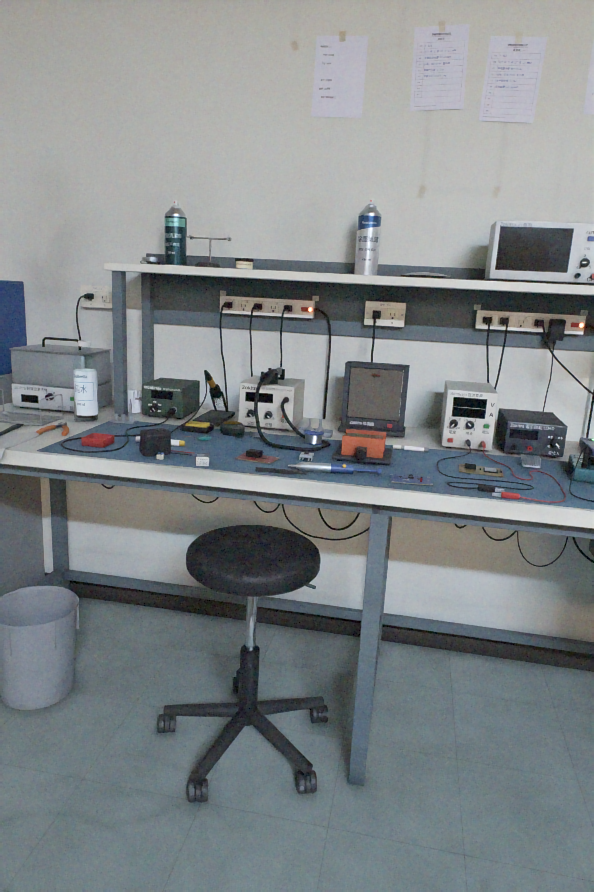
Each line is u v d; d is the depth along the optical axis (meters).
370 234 1.787
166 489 1.493
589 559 2.002
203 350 2.125
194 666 2.035
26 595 1.918
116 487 2.305
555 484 1.440
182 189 2.016
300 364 2.074
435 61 1.802
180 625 2.271
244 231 2.010
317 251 1.982
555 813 1.534
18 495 2.227
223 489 1.466
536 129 1.795
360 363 1.820
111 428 1.747
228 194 1.993
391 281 1.664
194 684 1.944
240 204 1.993
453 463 1.573
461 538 2.108
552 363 1.853
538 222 1.609
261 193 1.973
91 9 1.943
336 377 2.062
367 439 1.530
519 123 1.799
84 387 1.789
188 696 1.887
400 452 1.653
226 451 1.572
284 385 1.811
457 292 1.922
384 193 1.907
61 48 1.986
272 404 1.817
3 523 2.158
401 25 1.798
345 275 1.682
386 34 1.810
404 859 1.388
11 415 1.840
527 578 2.098
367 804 1.528
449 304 1.934
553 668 2.131
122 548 2.359
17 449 1.500
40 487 2.356
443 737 1.772
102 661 2.036
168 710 1.711
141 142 2.006
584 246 1.602
